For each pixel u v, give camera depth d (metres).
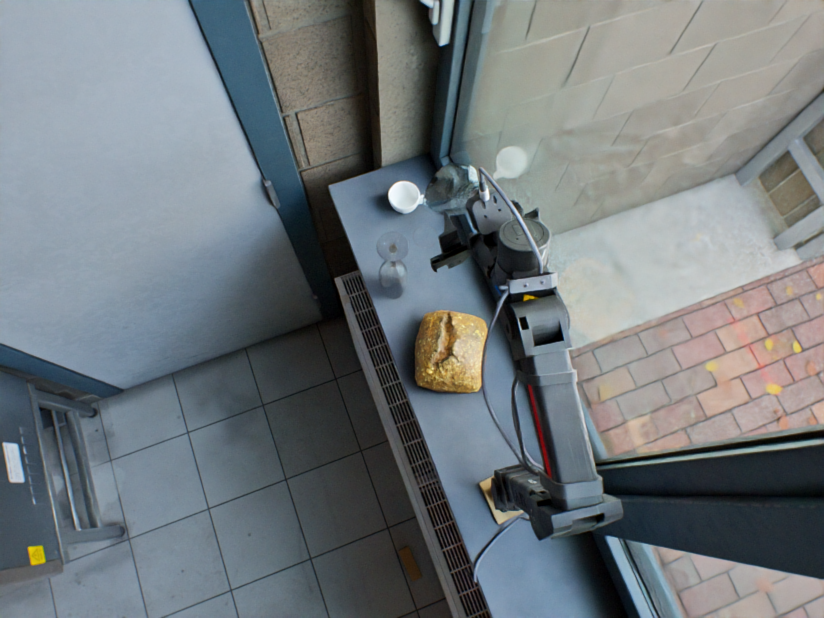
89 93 0.882
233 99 0.996
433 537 1.269
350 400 2.213
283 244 1.577
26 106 0.861
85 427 2.156
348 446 2.163
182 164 1.116
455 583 1.331
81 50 0.809
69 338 1.626
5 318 1.399
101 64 0.842
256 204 1.344
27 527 1.499
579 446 0.657
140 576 2.015
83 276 1.355
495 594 1.045
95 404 2.181
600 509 0.645
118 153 1.024
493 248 0.751
